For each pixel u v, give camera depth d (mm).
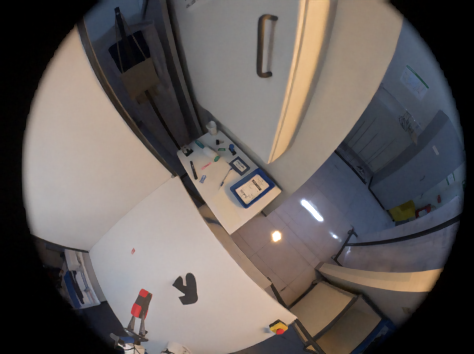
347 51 106
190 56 317
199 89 446
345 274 599
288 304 859
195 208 646
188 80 822
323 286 757
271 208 1043
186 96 894
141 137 410
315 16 63
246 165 706
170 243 544
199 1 96
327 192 1539
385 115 925
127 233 537
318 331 262
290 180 557
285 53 123
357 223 1271
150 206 640
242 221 576
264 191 643
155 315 276
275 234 1321
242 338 255
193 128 1429
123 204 546
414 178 592
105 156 324
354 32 63
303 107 254
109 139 305
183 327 268
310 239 1259
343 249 1032
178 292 404
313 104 257
